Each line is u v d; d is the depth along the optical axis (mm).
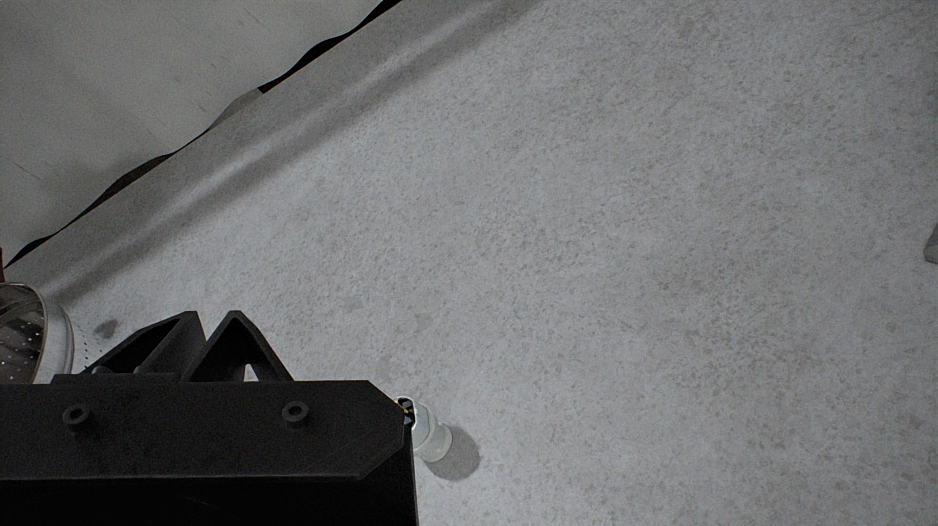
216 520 151
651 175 671
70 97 994
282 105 999
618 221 664
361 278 778
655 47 742
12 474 131
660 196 656
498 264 703
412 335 711
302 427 138
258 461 134
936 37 607
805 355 536
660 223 643
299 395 144
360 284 774
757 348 554
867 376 511
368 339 734
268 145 970
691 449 542
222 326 203
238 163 982
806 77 645
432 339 697
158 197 1032
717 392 553
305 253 837
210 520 150
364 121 901
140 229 1015
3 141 1004
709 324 580
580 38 797
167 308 905
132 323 923
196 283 902
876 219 559
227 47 994
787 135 627
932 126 573
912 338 509
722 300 585
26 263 1114
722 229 614
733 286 586
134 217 1036
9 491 148
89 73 959
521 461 598
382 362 712
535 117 772
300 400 143
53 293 1040
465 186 772
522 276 684
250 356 215
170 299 911
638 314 612
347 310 765
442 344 689
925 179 556
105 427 139
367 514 155
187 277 916
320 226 847
